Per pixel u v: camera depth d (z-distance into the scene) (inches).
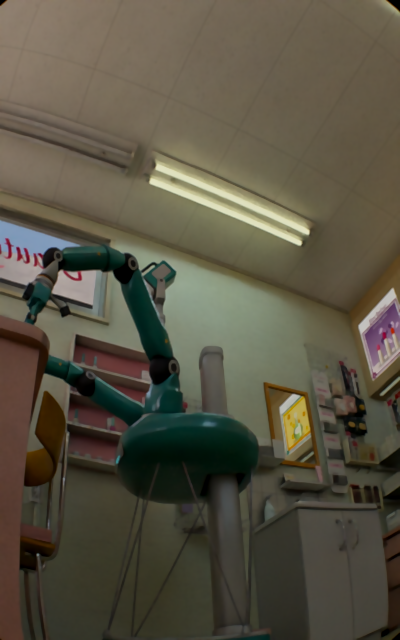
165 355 62.12
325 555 76.63
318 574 73.73
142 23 82.66
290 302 138.56
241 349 118.23
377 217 122.91
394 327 128.85
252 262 133.24
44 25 79.27
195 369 107.74
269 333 126.57
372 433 125.46
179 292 118.55
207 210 119.16
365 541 82.39
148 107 97.31
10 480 31.18
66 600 67.21
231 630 49.37
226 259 131.84
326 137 104.63
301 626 68.73
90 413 88.83
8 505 30.07
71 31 81.75
